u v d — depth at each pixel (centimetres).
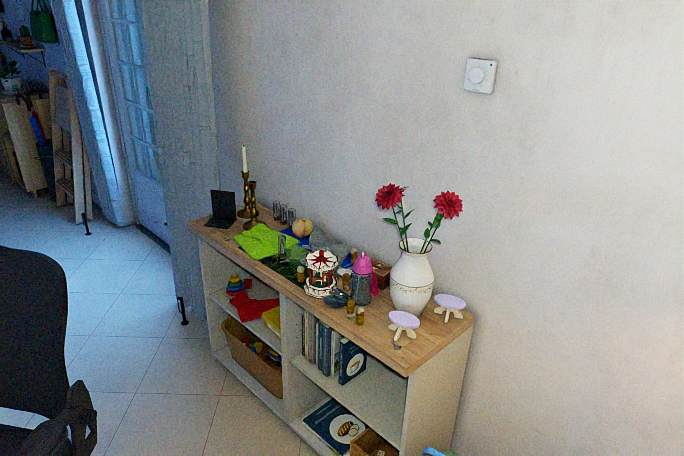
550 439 150.9
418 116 149.5
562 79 116.2
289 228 205.3
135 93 316.8
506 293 146.1
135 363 247.1
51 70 371.3
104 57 328.9
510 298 145.6
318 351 182.1
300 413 209.1
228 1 200.1
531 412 153.0
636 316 120.7
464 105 137.0
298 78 183.7
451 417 172.8
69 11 304.5
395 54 148.6
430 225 145.5
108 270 324.0
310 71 177.8
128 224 382.7
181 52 207.0
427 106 146.0
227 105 224.4
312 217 203.9
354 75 163.1
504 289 146.2
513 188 134.0
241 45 202.9
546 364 143.6
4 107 386.0
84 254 341.7
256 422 216.3
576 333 133.7
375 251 182.3
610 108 110.7
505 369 155.2
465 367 167.4
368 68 157.8
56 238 361.1
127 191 372.8
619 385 129.4
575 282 129.4
